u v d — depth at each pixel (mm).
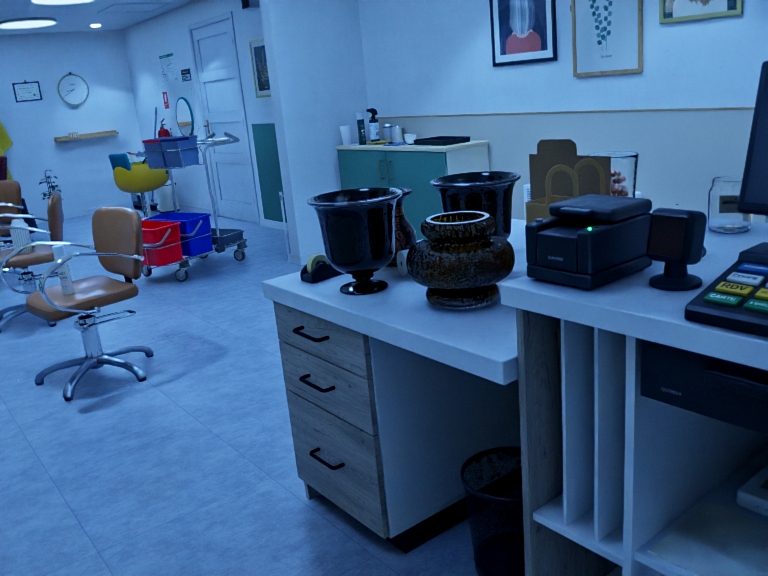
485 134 4629
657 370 1084
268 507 2269
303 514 2214
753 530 1268
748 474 1447
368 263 1803
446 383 1955
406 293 1830
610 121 3863
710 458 1377
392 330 1604
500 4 4254
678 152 3589
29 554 2121
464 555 1952
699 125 3465
